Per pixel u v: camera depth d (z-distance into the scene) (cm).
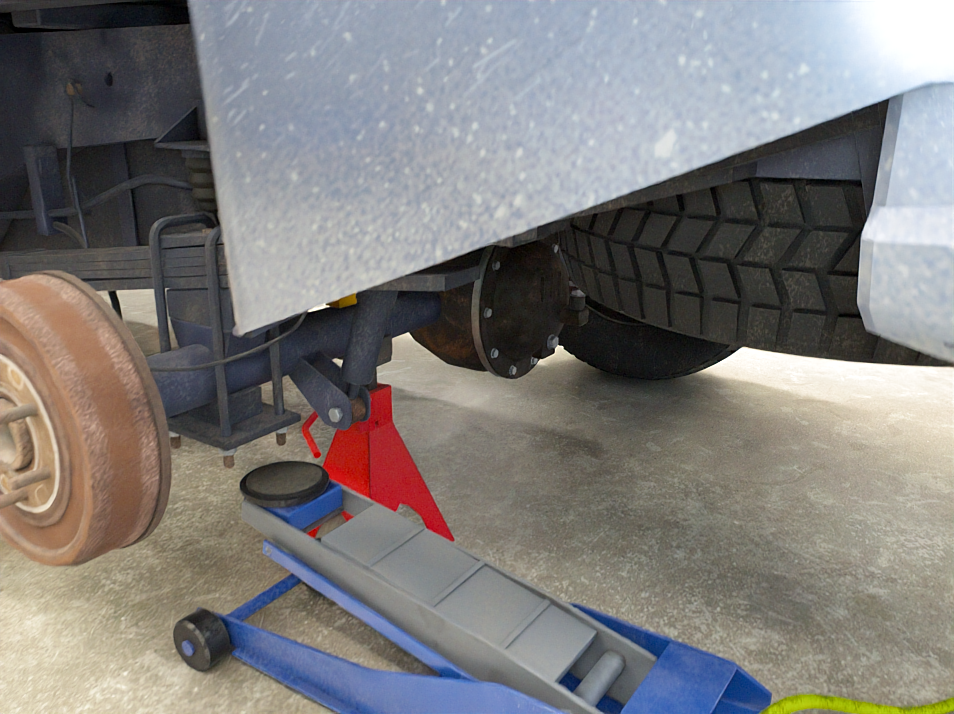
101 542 88.2
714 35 34.5
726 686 91.0
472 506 164.0
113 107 124.7
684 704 88.2
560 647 96.4
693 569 142.9
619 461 183.1
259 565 144.3
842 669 118.7
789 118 34.3
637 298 99.8
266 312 51.7
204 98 48.4
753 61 34.2
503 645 94.7
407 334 274.0
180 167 132.4
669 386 227.5
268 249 49.6
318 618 130.1
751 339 91.2
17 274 130.8
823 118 33.7
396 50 42.0
